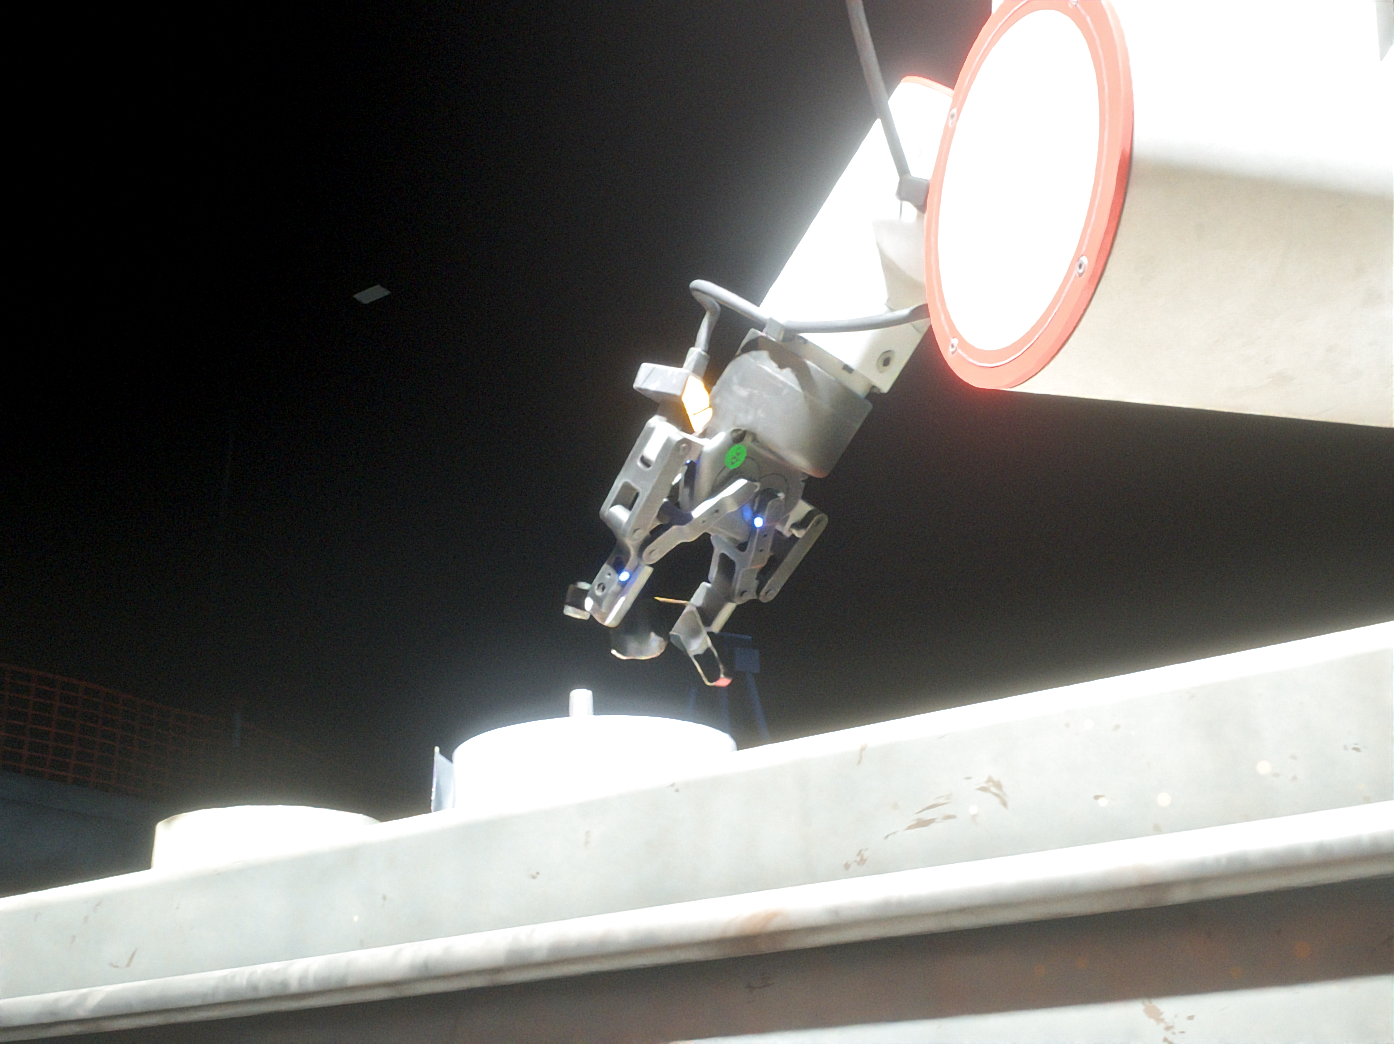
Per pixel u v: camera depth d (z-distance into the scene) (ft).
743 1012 1.071
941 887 0.977
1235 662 0.971
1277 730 0.938
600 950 1.110
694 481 2.313
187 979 1.354
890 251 2.170
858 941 1.023
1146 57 1.137
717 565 2.490
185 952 1.428
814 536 2.517
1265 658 0.960
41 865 14.923
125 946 1.479
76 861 15.242
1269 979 0.886
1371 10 1.223
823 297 2.228
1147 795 0.970
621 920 1.110
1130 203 1.130
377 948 1.249
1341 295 1.210
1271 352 1.244
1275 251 1.175
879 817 1.070
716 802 1.151
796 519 2.502
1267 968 0.889
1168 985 0.917
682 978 1.108
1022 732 1.031
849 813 1.084
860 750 1.097
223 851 1.958
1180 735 0.971
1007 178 1.307
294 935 1.355
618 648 2.286
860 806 1.081
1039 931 0.972
